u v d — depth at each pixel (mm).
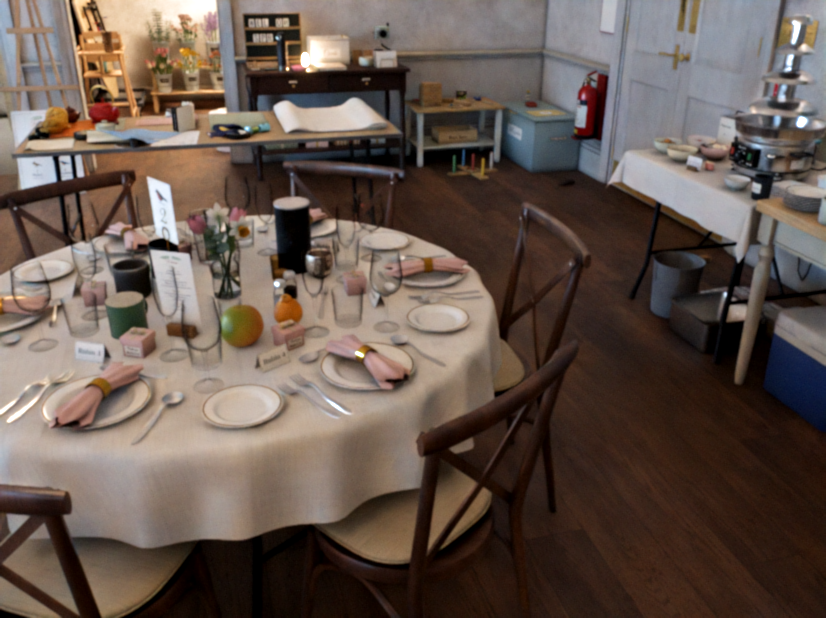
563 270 2082
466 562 1590
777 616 2028
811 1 3724
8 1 5418
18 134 5328
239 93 6100
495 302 3834
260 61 5931
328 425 1487
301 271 2180
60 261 2218
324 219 2579
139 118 4183
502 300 3857
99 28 7736
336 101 6330
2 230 4766
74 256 2295
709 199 3074
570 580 2140
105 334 1832
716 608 2052
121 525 1456
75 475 1429
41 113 5345
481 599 2075
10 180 5796
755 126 3053
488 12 6363
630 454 2679
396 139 6162
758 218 2883
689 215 3218
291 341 1755
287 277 1979
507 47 6528
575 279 2052
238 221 1891
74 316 1919
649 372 3204
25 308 1879
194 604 2053
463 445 1725
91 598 1266
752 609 2049
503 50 6510
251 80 5498
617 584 2127
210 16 8440
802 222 2632
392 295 2050
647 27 5103
